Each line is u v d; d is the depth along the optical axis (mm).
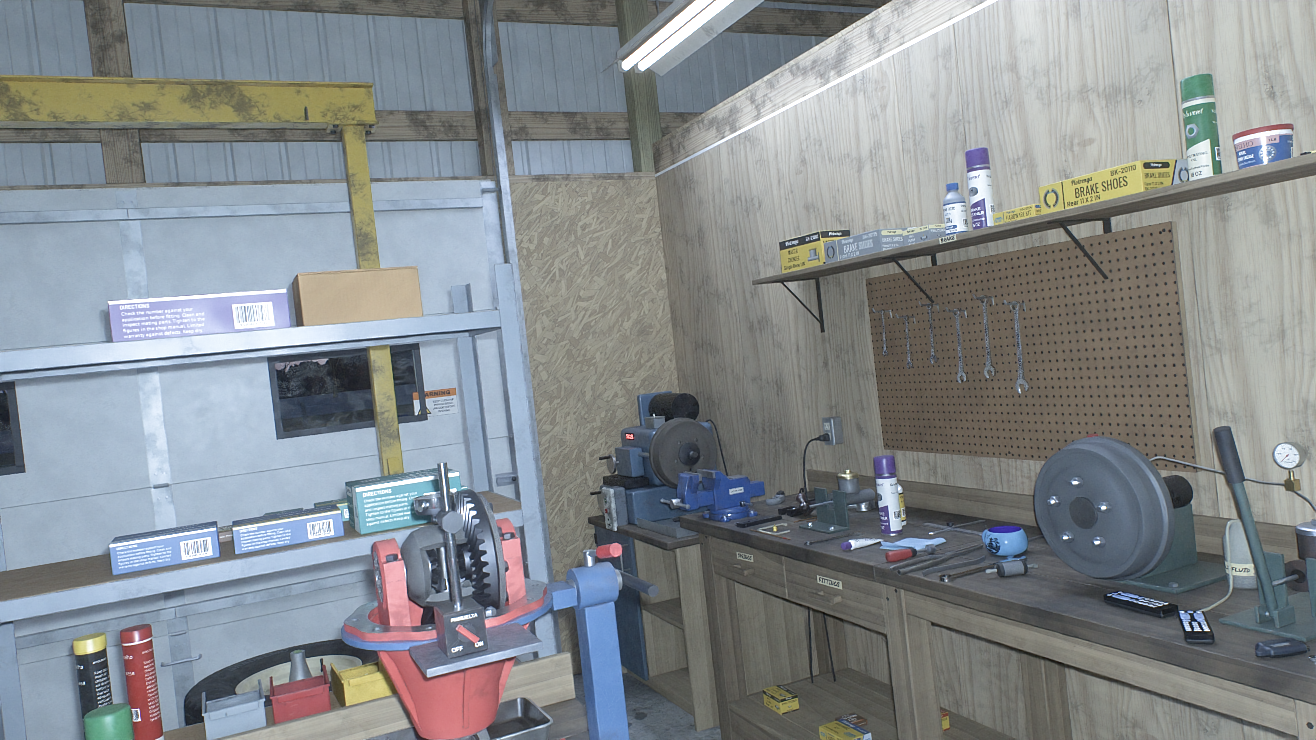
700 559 3846
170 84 3328
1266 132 1959
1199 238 2283
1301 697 1560
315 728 1666
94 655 1819
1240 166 2015
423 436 4346
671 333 4947
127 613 3833
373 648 1258
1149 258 2381
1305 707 1606
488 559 1316
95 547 3794
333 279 1854
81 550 3774
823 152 3598
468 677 1319
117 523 3828
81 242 3808
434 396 4372
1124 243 2440
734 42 5331
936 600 2430
